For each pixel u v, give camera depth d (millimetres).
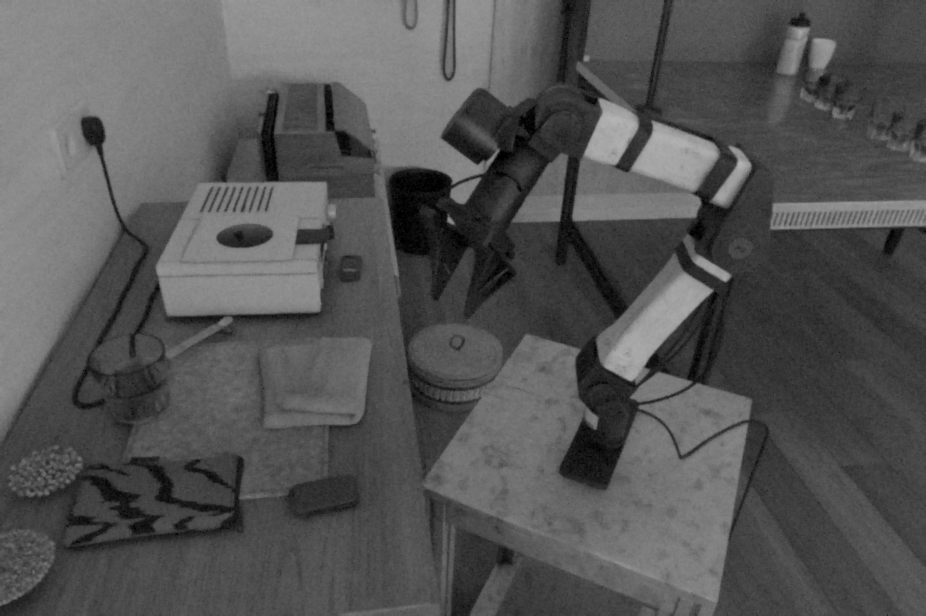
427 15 2790
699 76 2452
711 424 1065
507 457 986
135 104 1519
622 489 944
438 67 2906
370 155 2305
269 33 2736
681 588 818
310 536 765
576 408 1082
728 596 1646
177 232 1146
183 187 1919
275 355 1005
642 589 849
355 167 2211
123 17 1464
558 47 2912
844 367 2451
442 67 2874
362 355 1013
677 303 869
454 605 1594
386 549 755
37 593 693
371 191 2264
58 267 1086
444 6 2781
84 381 970
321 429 904
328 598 702
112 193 1262
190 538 756
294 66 2816
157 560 731
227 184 1321
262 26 2718
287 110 2314
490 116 767
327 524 780
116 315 1111
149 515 759
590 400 939
